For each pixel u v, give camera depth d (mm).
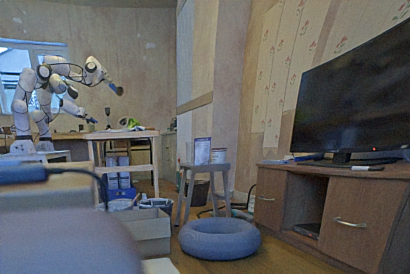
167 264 1627
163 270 1549
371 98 1376
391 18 1677
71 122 5055
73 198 284
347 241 1370
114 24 4715
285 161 1804
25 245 141
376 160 1596
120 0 4473
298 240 1742
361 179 1279
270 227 1954
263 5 2585
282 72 2345
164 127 5329
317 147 1653
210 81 2967
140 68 4960
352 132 1449
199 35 3157
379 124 1342
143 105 5152
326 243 1491
